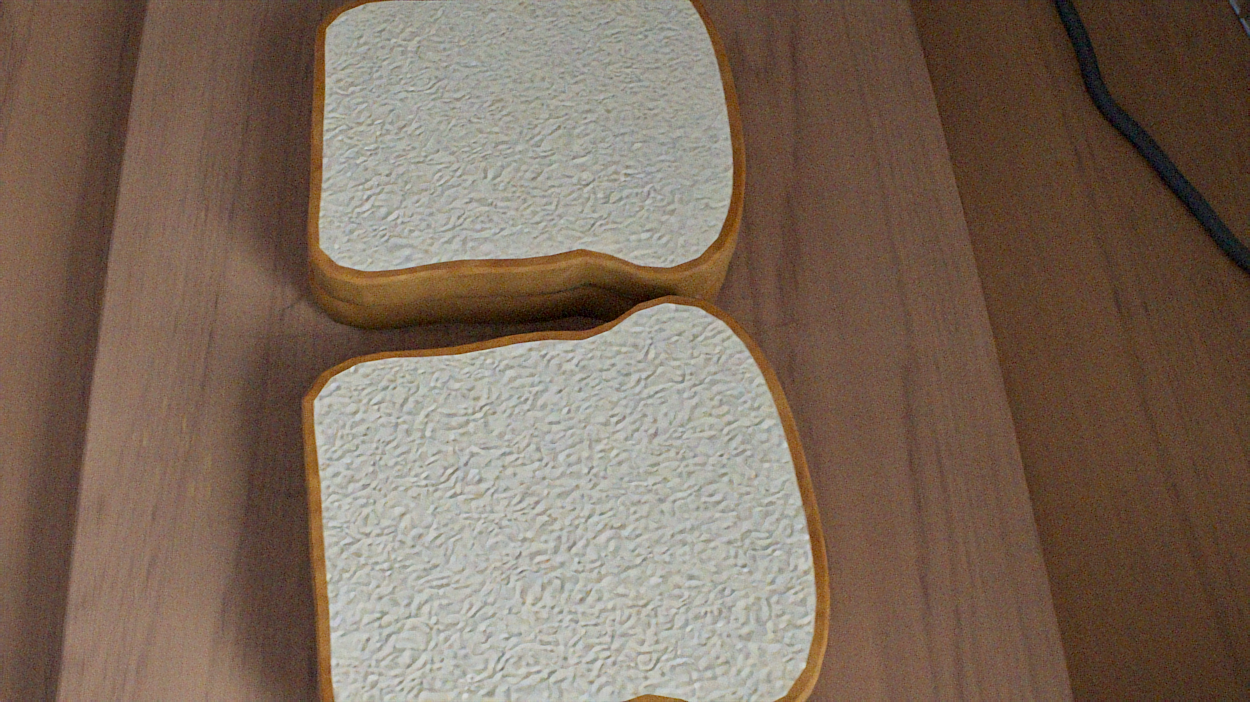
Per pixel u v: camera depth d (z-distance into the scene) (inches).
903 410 15.09
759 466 13.60
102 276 17.06
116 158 17.98
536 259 14.79
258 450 14.82
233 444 14.85
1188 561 15.23
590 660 12.63
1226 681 14.53
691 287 14.98
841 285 15.88
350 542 13.19
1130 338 16.67
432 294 15.02
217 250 16.10
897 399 15.15
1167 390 16.31
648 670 12.58
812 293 15.82
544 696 12.46
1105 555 15.27
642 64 16.14
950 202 16.47
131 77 18.68
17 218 17.51
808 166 16.72
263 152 16.81
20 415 16.09
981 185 17.80
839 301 15.77
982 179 17.84
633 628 12.78
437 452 13.66
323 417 13.85
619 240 14.91
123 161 16.77
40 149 18.07
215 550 14.24
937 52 18.92
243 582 14.07
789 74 17.44
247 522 14.40
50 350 16.53
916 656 13.72
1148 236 17.42
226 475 14.67
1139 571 15.17
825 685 13.57
